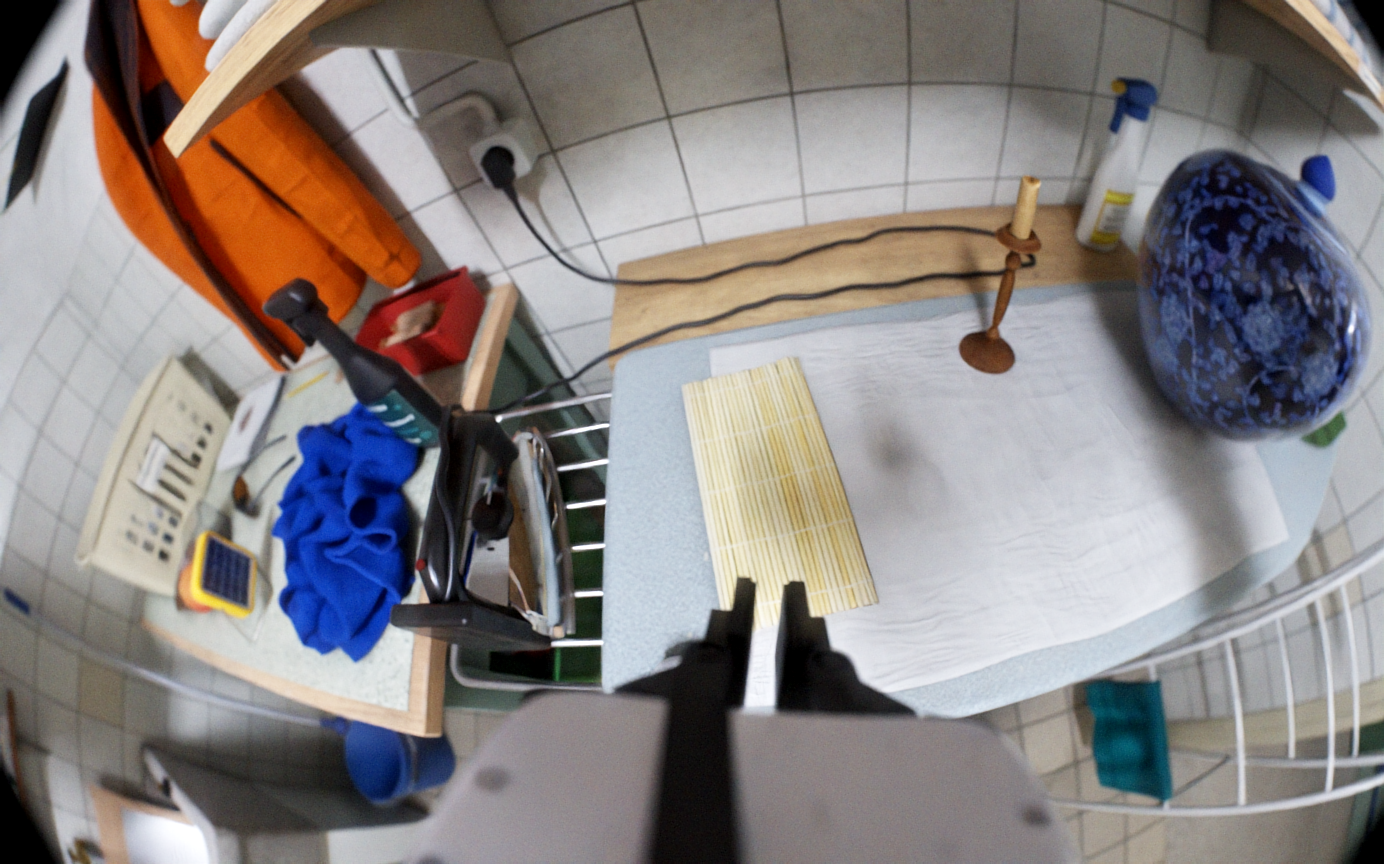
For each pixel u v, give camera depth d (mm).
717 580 353
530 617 332
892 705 92
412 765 879
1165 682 717
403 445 477
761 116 480
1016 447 358
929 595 316
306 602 359
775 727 73
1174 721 643
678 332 547
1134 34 286
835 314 482
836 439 403
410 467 479
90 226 278
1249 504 251
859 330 460
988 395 390
